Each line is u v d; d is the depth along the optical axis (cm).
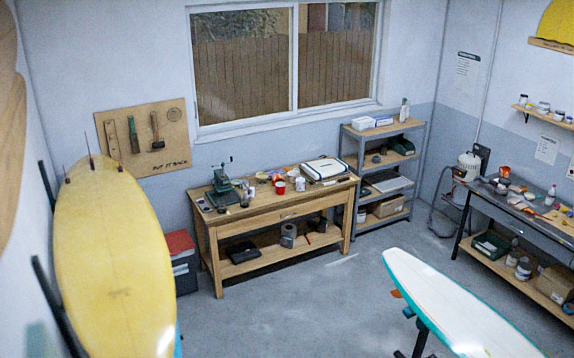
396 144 434.7
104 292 162.5
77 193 232.5
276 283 385.0
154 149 330.3
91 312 153.6
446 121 447.7
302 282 385.7
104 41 277.6
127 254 182.7
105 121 301.9
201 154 353.3
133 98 305.5
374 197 425.5
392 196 457.3
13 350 96.6
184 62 311.5
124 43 284.7
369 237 446.9
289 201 349.0
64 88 278.6
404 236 447.1
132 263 177.7
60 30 260.5
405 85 425.8
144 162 331.2
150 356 141.2
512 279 348.1
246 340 325.2
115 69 289.9
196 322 342.0
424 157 491.0
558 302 315.0
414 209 495.3
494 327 223.9
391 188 436.6
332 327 336.2
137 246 187.8
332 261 412.3
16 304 112.7
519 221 325.4
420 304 244.3
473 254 382.1
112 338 145.1
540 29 315.6
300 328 336.0
